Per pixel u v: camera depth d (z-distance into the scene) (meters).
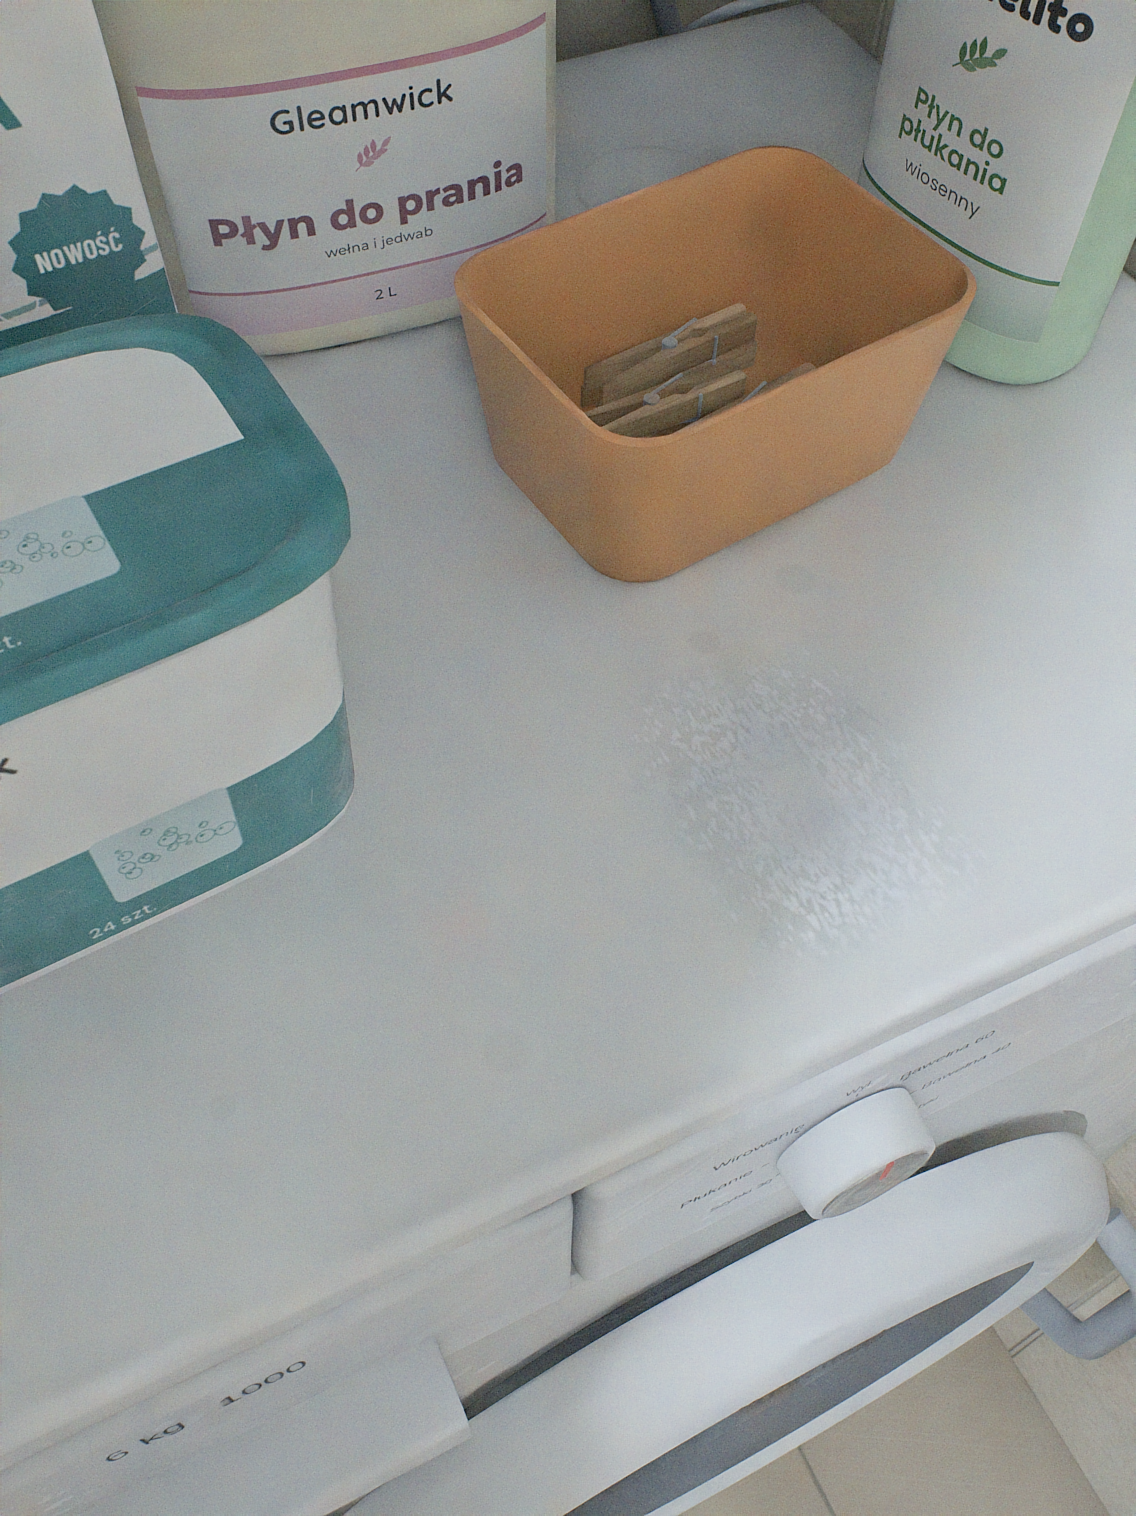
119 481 0.315
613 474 0.401
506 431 0.454
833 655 0.439
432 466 0.489
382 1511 0.521
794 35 0.672
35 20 0.369
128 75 0.431
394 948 0.375
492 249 0.441
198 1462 0.375
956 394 0.516
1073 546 0.469
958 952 0.377
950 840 0.398
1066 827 0.402
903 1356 0.799
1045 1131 0.693
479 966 0.372
